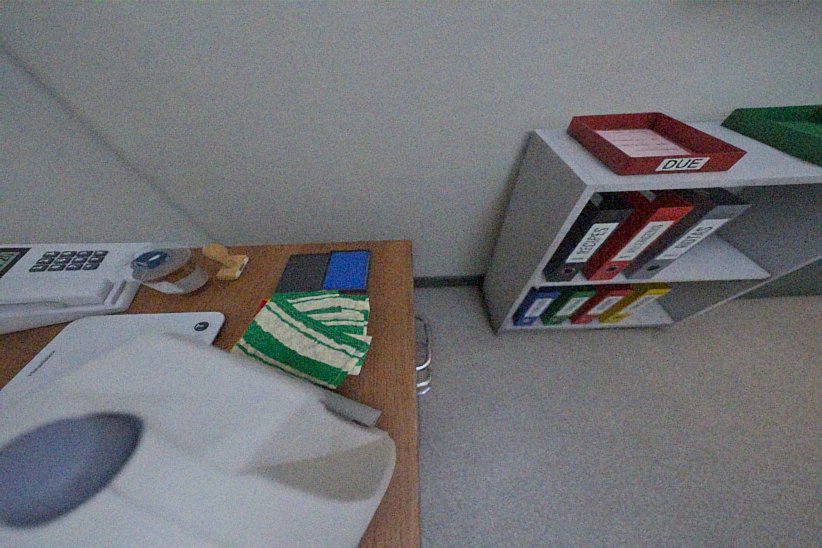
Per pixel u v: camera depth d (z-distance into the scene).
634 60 0.537
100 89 0.561
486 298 1.224
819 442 0.818
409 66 0.537
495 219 0.922
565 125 0.647
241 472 0.100
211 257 0.428
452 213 0.893
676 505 0.732
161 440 0.101
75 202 0.594
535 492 0.762
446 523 0.724
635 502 0.739
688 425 0.863
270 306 0.349
